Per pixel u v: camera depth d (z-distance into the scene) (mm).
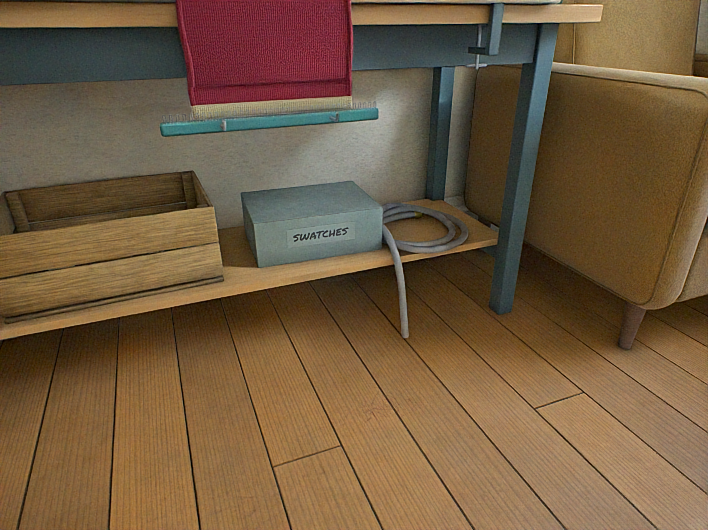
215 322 1265
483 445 898
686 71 1372
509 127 1307
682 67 1363
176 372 1087
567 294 1385
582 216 1127
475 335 1209
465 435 920
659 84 922
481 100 1398
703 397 1010
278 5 683
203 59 676
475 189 1497
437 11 809
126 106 1155
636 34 1262
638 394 1018
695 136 873
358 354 1143
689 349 1155
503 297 1267
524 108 1062
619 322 1258
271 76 718
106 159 1186
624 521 763
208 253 1004
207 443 905
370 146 1434
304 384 1050
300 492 811
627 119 978
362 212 1128
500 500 796
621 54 1261
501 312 1288
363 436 918
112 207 1156
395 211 1341
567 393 1022
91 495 808
